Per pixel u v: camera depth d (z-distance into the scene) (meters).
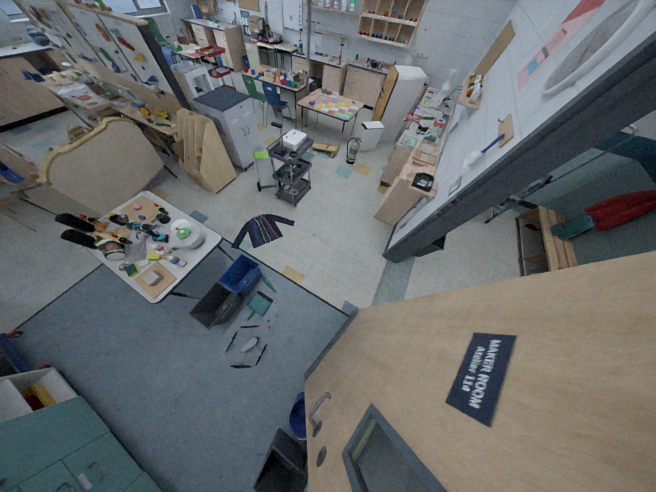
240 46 4.884
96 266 1.976
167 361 1.570
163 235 1.380
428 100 3.065
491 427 0.288
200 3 4.700
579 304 0.318
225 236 2.267
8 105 3.029
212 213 2.446
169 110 2.399
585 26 0.852
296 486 1.111
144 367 1.540
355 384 0.730
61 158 1.518
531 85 1.032
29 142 3.021
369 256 2.228
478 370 0.371
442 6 2.889
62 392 1.346
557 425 0.236
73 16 1.929
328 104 3.075
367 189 2.865
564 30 1.003
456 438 0.315
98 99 2.435
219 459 1.290
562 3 1.206
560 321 0.322
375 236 2.392
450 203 1.221
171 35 4.644
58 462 0.988
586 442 0.210
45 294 1.800
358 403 0.618
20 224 2.026
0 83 2.887
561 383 0.262
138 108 2.443
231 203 2.558
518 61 1.395
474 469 0.268
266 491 1.058
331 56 4.077
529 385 0.290
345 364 0.973
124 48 1.863
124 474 1.105
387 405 0.503
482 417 0.305
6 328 1.633
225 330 1.719
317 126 3.807
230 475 1.254
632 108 0.611
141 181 2.287
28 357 1.533
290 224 2.414
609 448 0.196
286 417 1.424
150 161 2.336
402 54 3.538
